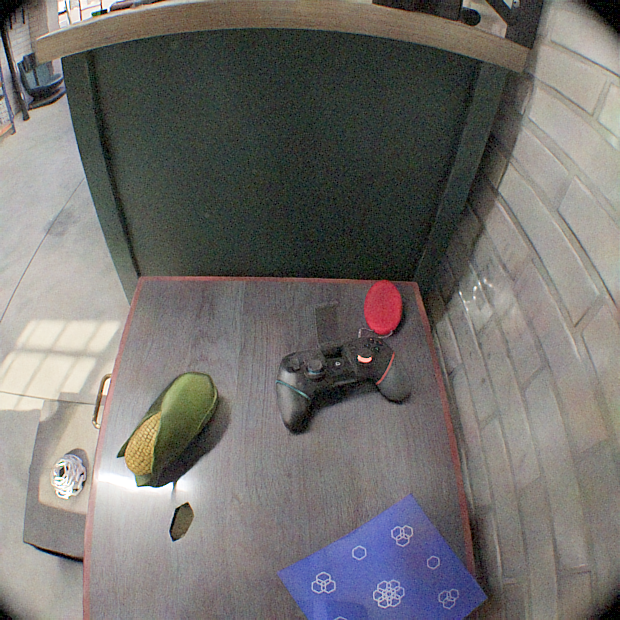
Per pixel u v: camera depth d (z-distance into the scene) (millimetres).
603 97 233
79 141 410
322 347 455
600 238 281
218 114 426
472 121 417
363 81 396
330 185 522
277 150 475
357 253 628
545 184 365
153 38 329
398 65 376
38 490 669
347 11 303
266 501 372
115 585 286
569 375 332
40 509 640
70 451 749
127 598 280
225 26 312
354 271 661
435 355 507
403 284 586
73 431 783
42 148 1848
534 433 388
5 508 651
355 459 409
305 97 414
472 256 574
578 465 294
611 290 269
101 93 375
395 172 504
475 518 495
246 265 641
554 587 269
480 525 472
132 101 394
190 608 286
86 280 1155
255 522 356
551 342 368
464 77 380
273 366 479
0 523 619
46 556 605
